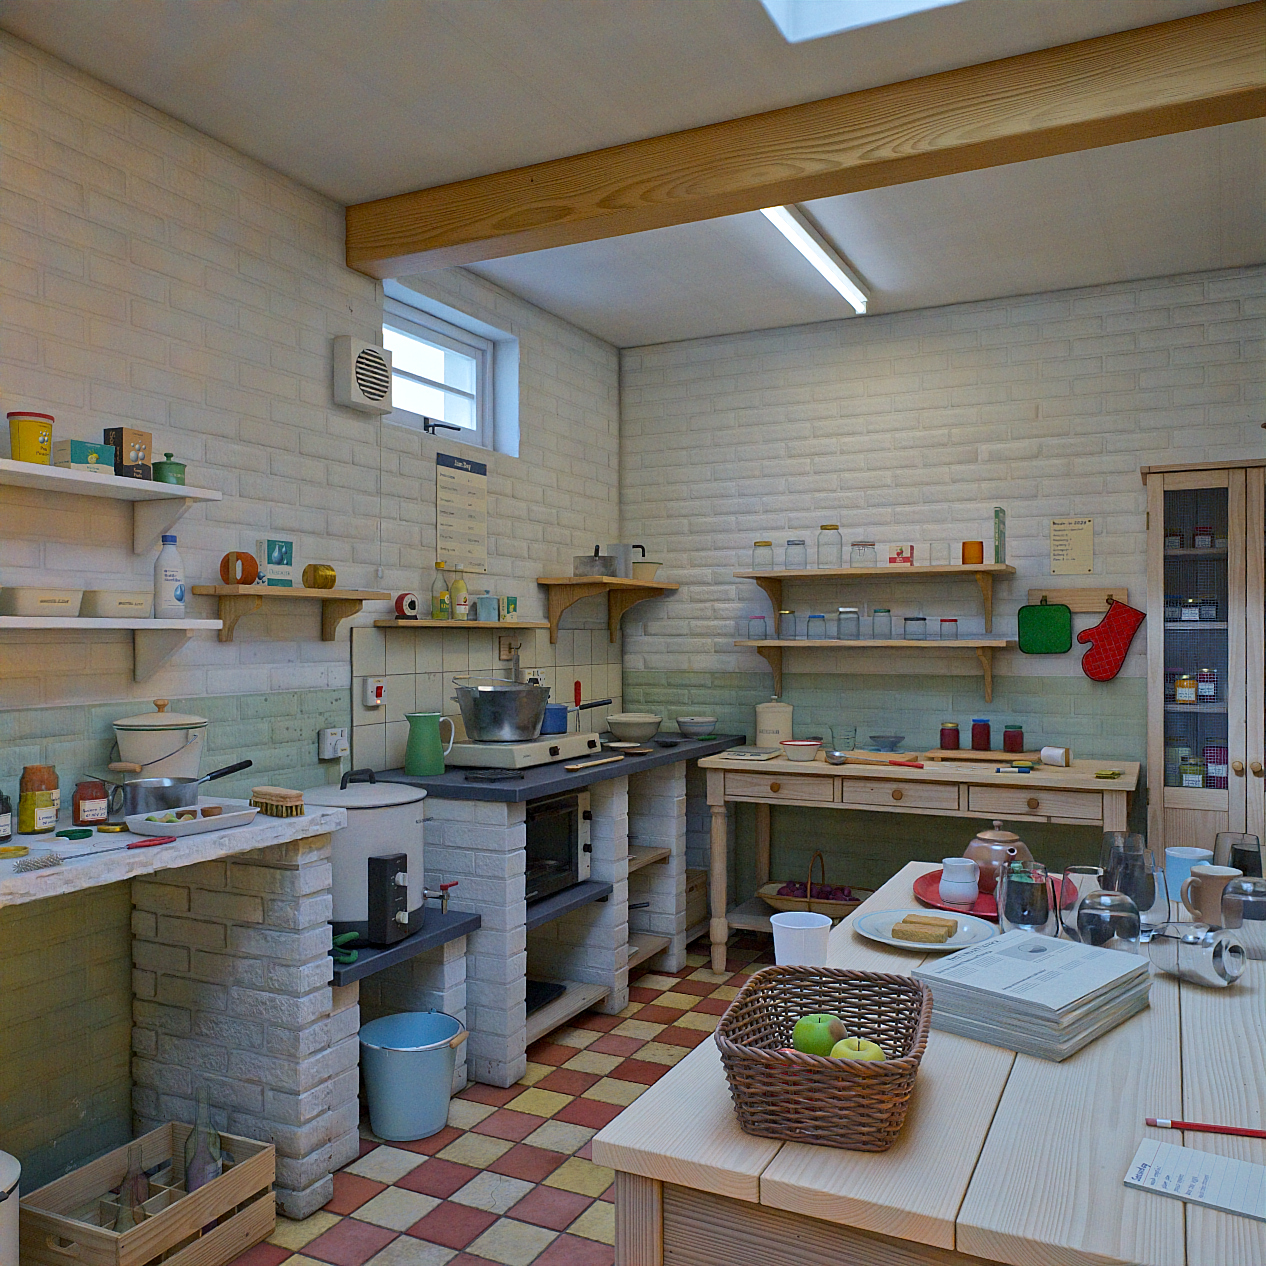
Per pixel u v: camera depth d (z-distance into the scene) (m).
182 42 2.395
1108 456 4.059
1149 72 2.337
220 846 2.145
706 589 4.773
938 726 4.335
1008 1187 0.999
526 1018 3.379
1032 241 3.617
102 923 2.558
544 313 4.362
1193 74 2.300
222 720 2.881
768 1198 1.018
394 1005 3.078
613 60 2.474
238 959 2.464
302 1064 2.393
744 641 4.398
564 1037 3.491
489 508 4.010
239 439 2.936
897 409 4.402
